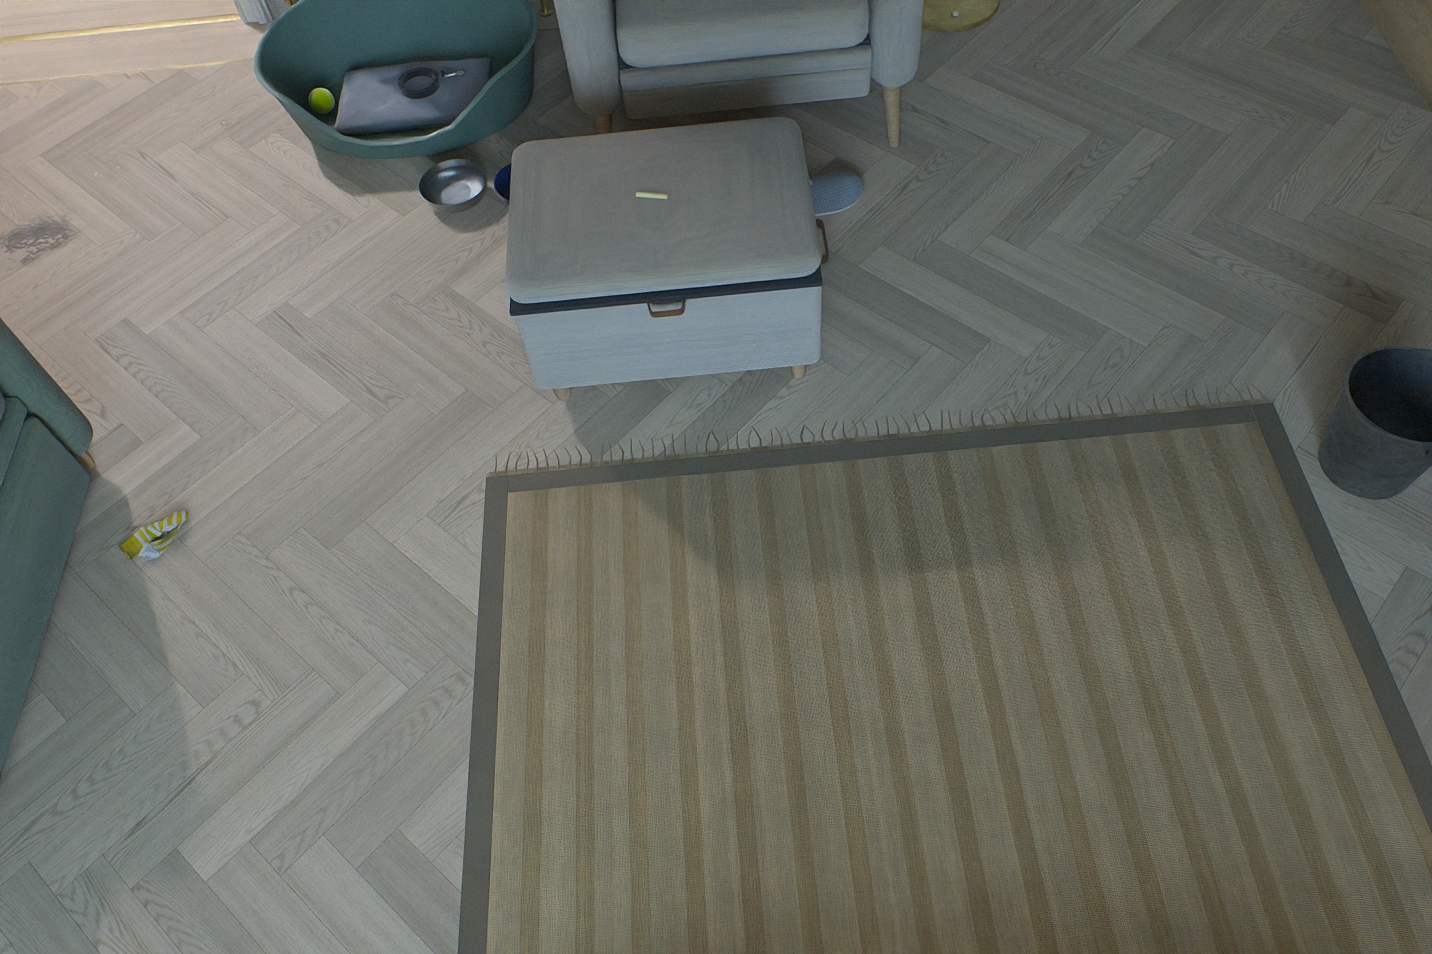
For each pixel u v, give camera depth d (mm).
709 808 1922
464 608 2178
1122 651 2034
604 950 1804
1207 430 2291
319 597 2213
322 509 2331
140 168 2989
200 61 3241
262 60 2902
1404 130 2755
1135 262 2569
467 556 2243
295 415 2477
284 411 2485
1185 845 1837
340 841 1937
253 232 2819
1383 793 1863
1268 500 2190
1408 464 2053
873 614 2107
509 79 2847
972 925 1789
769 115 2943
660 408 2422
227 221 2848
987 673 2027
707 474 2310
